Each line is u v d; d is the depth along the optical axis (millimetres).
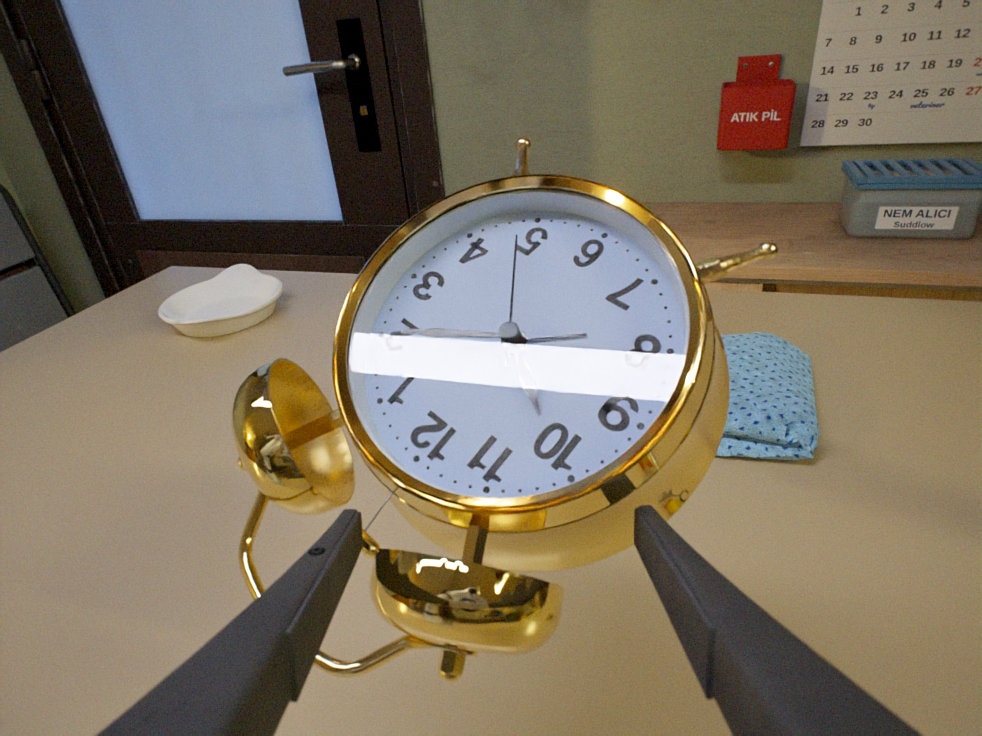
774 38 907
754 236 883
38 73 1337
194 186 1394
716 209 1008
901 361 568
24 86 1364
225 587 405
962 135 882
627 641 345
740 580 373
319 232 1334
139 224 1484
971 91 854
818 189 989
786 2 882
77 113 1376
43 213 1562
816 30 887
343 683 338
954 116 874
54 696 346
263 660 94
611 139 1049
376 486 480
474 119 1104
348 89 1148
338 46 1118
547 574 391
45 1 1259
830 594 359
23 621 395
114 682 351
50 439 582
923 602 349
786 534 401
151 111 1329
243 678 89
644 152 1043
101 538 456
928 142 899
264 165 1309
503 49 1031
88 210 1504
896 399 518
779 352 549
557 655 341
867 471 446
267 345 718
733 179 1021
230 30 1181
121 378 678
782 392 484
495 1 998
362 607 381
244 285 853
